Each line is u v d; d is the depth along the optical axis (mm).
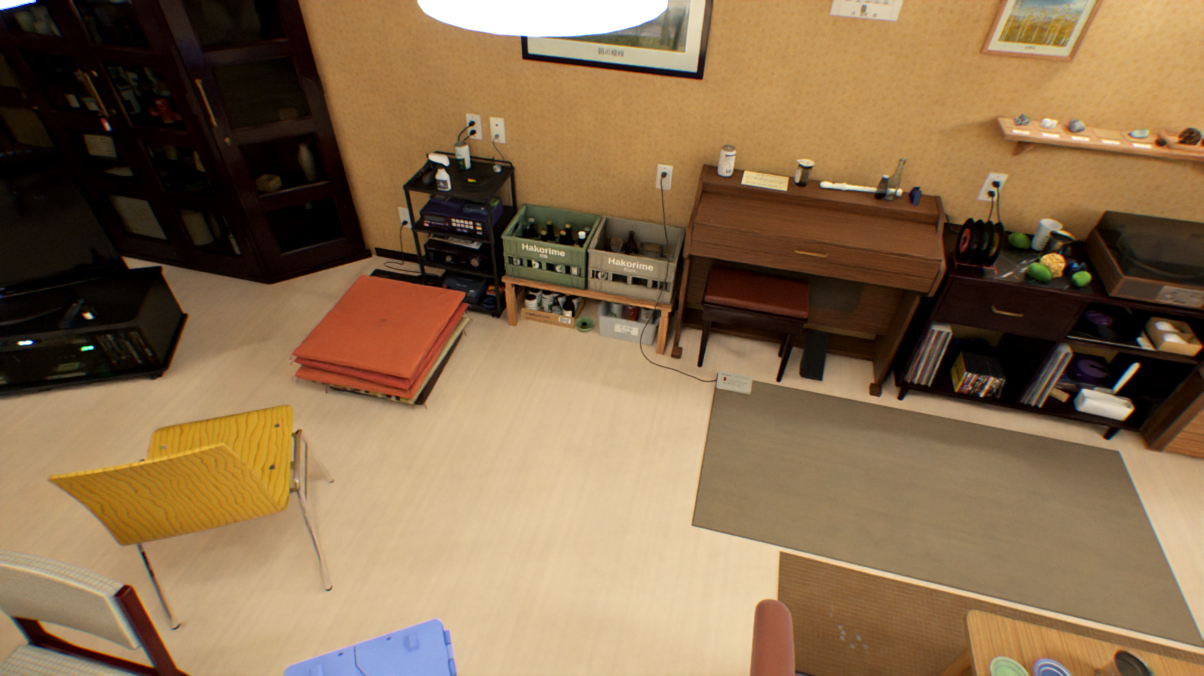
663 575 2302
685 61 2580
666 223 3109
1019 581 2314
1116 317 2622
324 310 3359
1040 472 2678
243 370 3019
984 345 2999
